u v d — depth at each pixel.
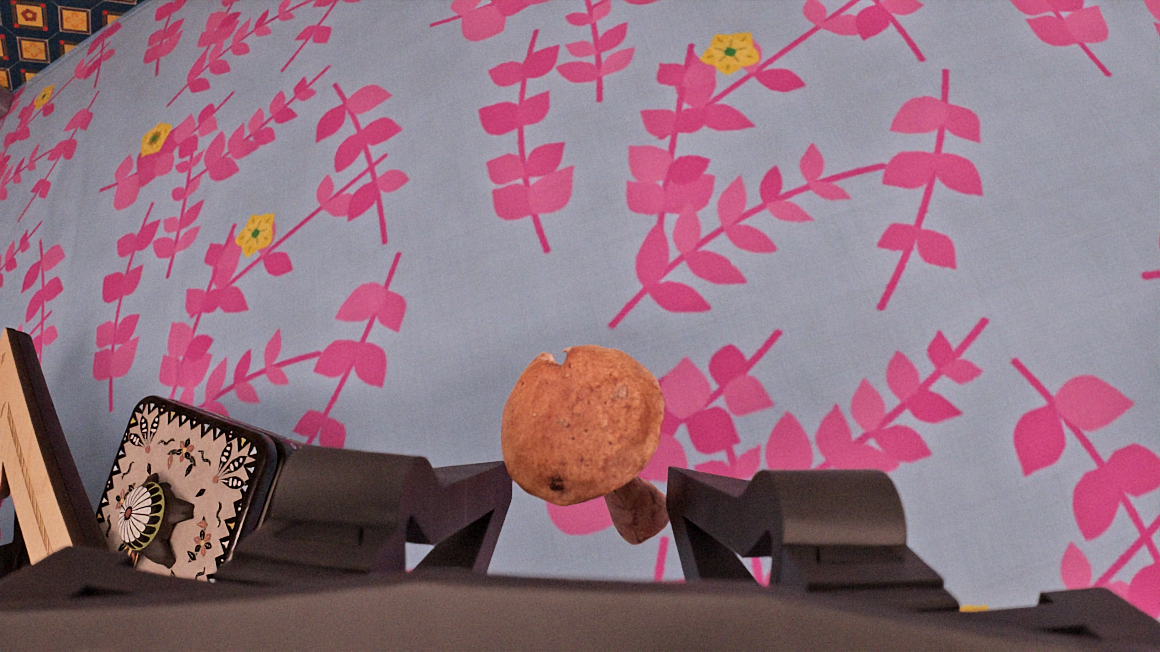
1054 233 0.262
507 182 0.347
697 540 0.145
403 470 0.098
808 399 0.268
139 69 0.505
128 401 0.371
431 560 0.137
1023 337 0.252
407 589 0.054
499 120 0.365
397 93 0.396
